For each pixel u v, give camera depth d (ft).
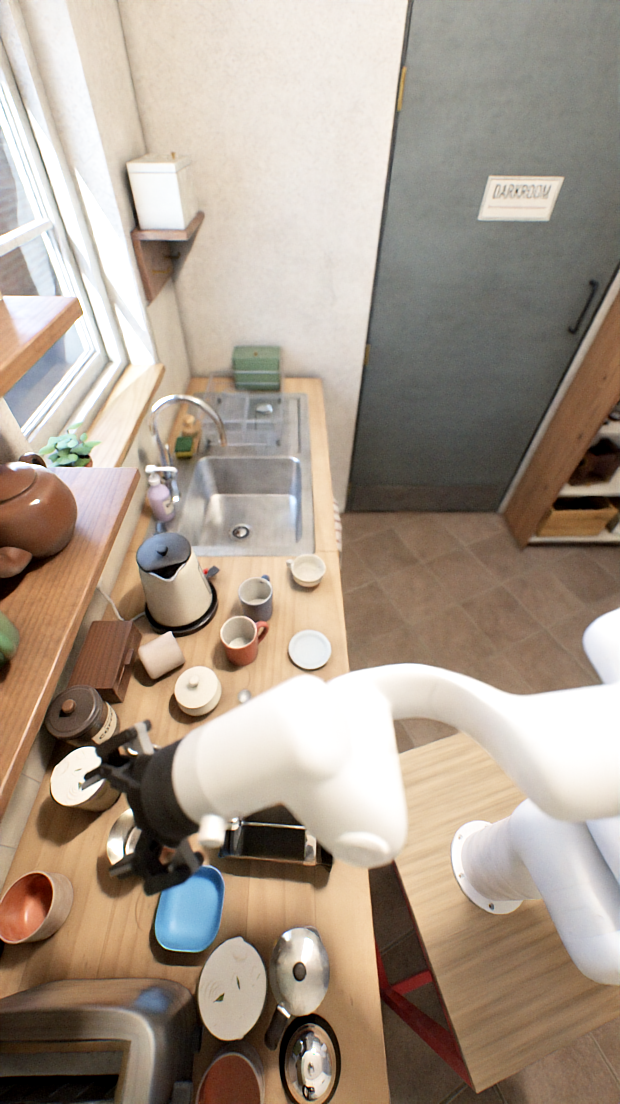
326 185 4.682
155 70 4.031
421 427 7.053
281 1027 1.601
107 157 3.528
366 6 3.760
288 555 3.844
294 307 5.622
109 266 4.064
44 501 1.751
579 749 0.904
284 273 5.322
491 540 8.026
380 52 3.962
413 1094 3.551
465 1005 1.980
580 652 6.418
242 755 0.950
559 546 7.939
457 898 2.245
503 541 8.012
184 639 3.248
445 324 5.818
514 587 7.259
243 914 2.162
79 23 3.068
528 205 4.840
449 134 4.395
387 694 1.234
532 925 2.175
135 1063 1.440
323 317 5.720
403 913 4.339
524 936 2.146
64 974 2.007
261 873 2.276
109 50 3.566
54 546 1.866
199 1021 1.910
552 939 2.140
